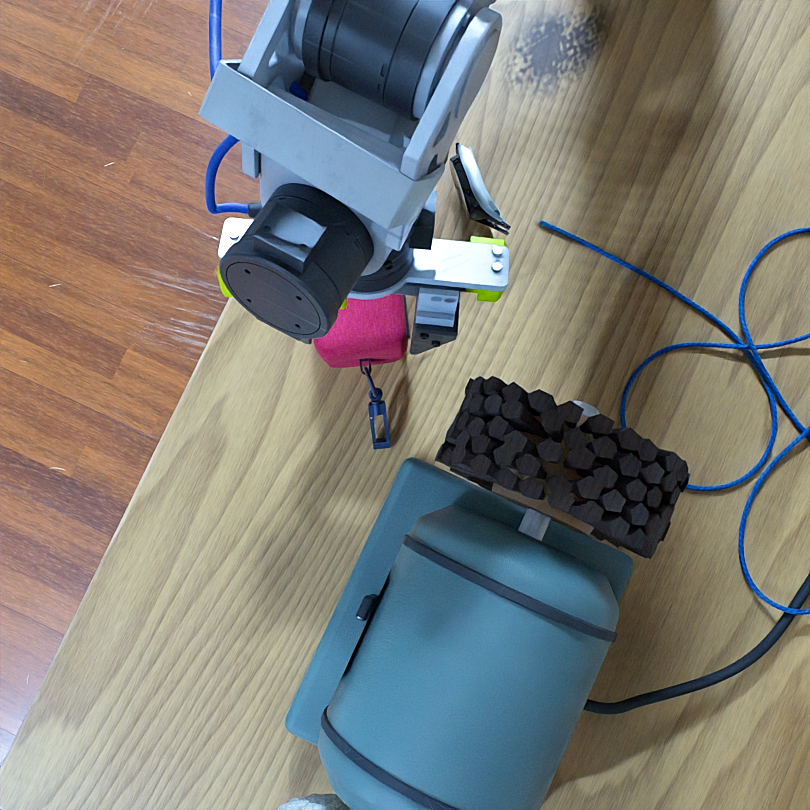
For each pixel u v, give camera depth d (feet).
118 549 2.034
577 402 1.615
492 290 1.649
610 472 1.404
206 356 2.078
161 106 5.177
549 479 1.430
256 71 1.120
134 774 1.980
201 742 1.985
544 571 1.414
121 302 5.057
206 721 1.989
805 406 2.037
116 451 4.966
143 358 5.020
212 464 2.051
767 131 2.108
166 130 5.161
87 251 5.093
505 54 2.142
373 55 1.108
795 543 2.005
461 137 2.122
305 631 2.006
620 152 2.110
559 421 1.423
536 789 1.437
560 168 2.109
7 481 4.961
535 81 2.133
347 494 2.037
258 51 1.115
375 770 1.387
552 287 2.079
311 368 2.070
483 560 1.420
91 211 5.118
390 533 1.928
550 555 1.443
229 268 1.276
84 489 4.947
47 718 1.997
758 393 2.042
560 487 1.406
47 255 5.095
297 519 2.033
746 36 2.134
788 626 1.985
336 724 1.482
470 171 1.972
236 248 1.241
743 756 1.958
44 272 5.085
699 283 2.073
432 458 2.042
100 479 4.951
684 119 2.116
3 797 1.981
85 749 1.988
